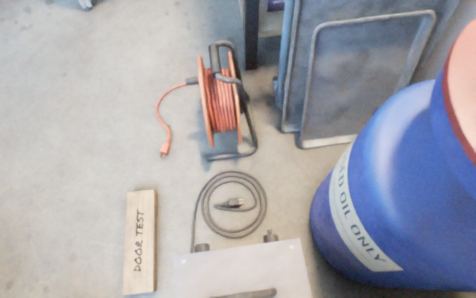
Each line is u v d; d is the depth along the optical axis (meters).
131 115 1.128
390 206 0.463
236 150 1.056
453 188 0.440
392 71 0.867
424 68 0.982
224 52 1.231
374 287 0.868
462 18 0.805
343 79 0.869
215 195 0.994
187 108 1.131
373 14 0.735
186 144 1.072
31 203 1.005
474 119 0.308
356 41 0.782
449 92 0.327
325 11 0.713
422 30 0.771
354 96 0.922
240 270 0.594
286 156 1.040
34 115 1.144
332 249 0.783
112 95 1.167
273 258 0.601
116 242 0.945
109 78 1.200
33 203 1.005
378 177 0.482
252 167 1.028
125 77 1.199
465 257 0.423
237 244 0.930
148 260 0.884
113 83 1.190
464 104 0.316
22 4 1.390
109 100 1.158
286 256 0.601
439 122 0.357
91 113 1.138
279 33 1.029
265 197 0.977
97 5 1.368
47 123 1.128
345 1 0.697
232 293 0.578
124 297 0.881
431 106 0.382
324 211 0.765
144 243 0.904
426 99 0.521
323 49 0.789
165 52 1.242
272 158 1.039
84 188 1.020
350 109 0.961
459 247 0.426
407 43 0.803
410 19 0.752
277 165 1.028
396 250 0.488
